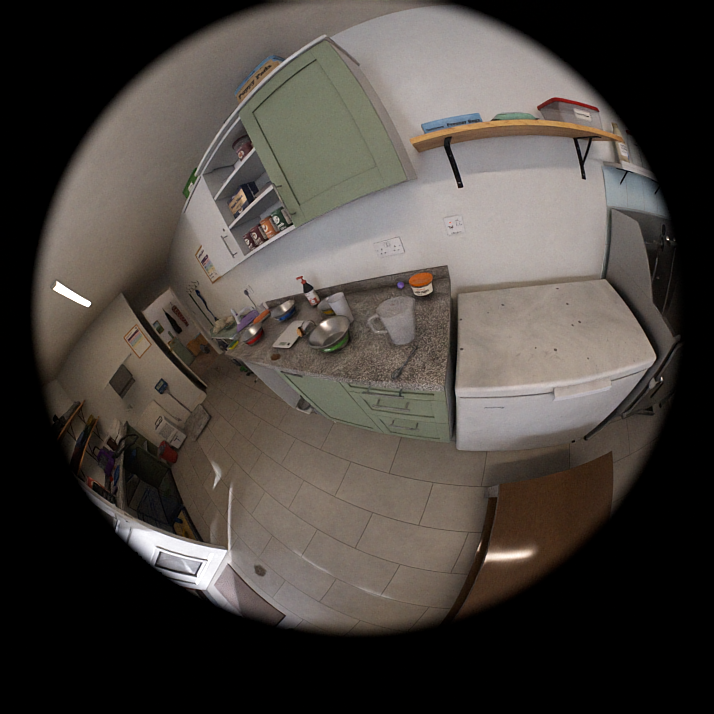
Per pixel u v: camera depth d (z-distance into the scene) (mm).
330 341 850
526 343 478
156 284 2575
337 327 878
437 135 371
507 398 441
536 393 377
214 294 2115
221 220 884
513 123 237
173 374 2121
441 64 249
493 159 475
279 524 758
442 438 874
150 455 1106
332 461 1170
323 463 1174
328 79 289
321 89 320
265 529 712
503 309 639
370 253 992
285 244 1160
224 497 974
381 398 758
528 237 599
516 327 546
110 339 1200
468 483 708
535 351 439
